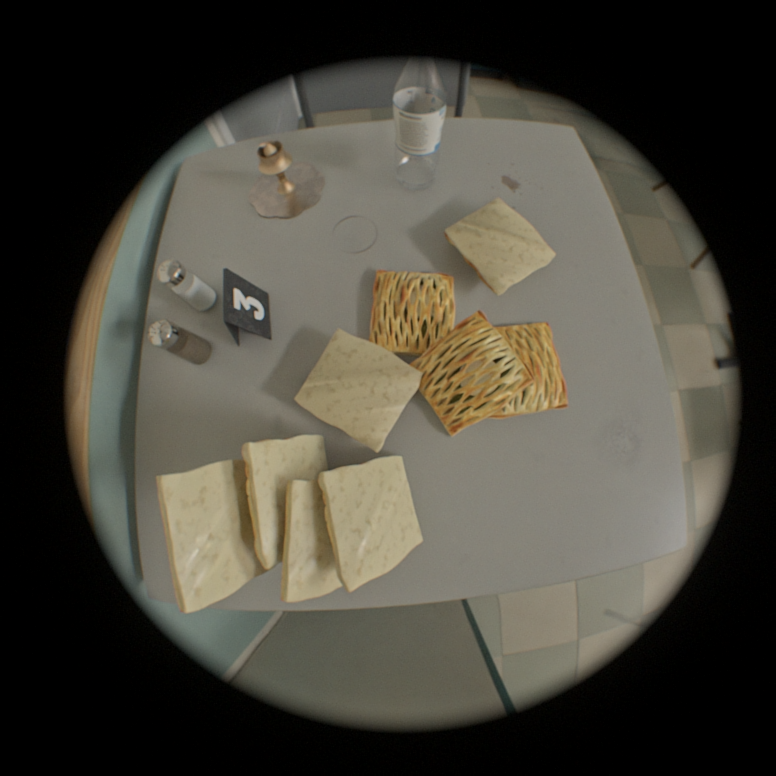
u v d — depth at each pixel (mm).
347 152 444
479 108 1427
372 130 454
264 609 322
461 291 396
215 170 442
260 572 251
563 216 421
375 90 569
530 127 460
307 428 362
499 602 989
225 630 525
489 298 394
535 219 419
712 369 1150
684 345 1170
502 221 384
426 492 348
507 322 388
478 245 377
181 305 394
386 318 366
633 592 983
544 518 342
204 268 404
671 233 1285
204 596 193
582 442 359
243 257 407
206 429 361
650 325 389
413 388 342
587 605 980
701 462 1074
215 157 449
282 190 421
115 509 338
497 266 371
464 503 346
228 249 410
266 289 397
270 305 392
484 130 455
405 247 408
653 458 354
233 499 242
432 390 351
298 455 297
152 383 373
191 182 438
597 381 373
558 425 363
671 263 1248
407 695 472
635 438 359
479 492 348
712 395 1128
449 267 403
